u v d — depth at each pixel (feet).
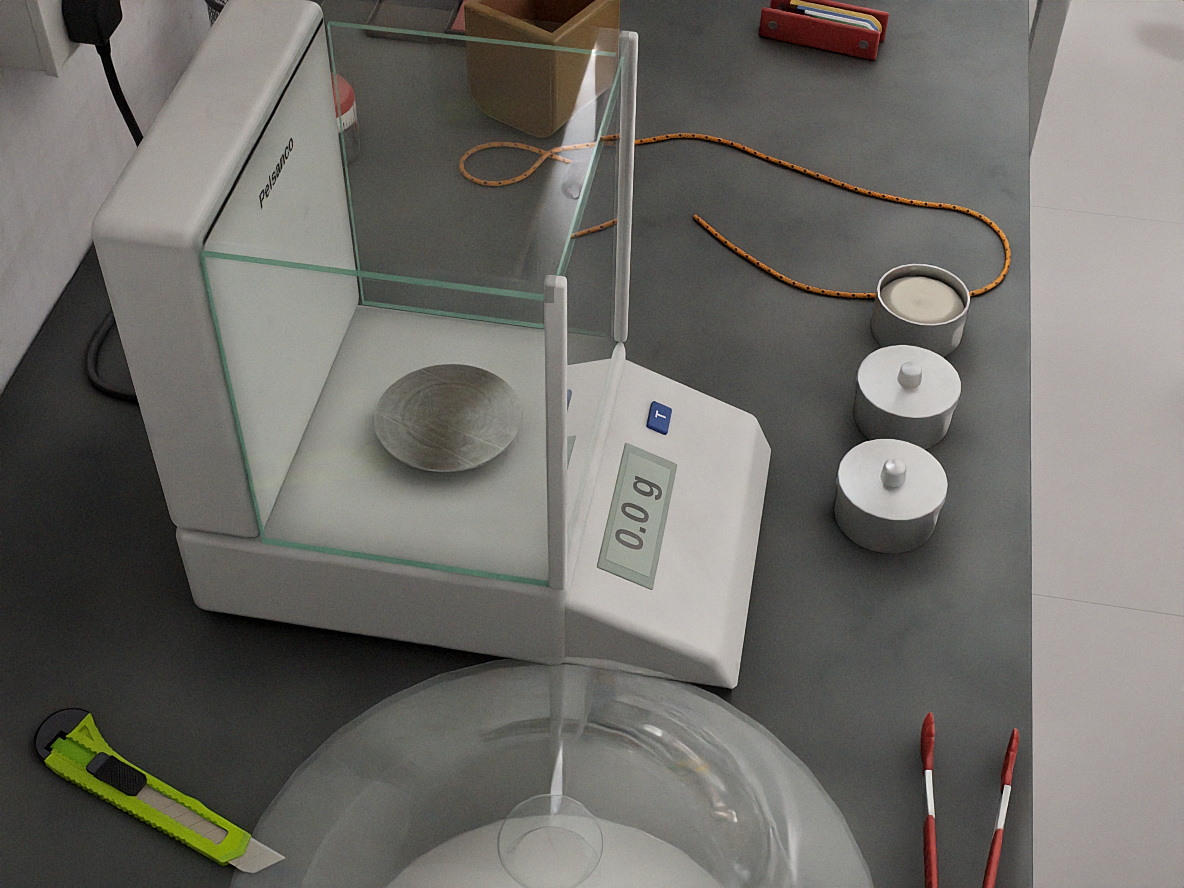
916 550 3.356
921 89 4.478
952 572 3.317
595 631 3.018
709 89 4.472
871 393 3.505
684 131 4.340
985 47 4.621
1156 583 6.827
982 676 3.142
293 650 3.175
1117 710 6.392
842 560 3.337
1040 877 5.898
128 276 2.542
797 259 3.984
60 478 3.479
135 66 4.136
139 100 4.189
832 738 3.044
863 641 3.197
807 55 4.588
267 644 3.184
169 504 2.961
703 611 3.081
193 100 2.699
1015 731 2.946
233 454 2.820
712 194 4.156
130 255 2.508
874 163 4.249
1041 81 7.741
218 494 2.906
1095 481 7.219
